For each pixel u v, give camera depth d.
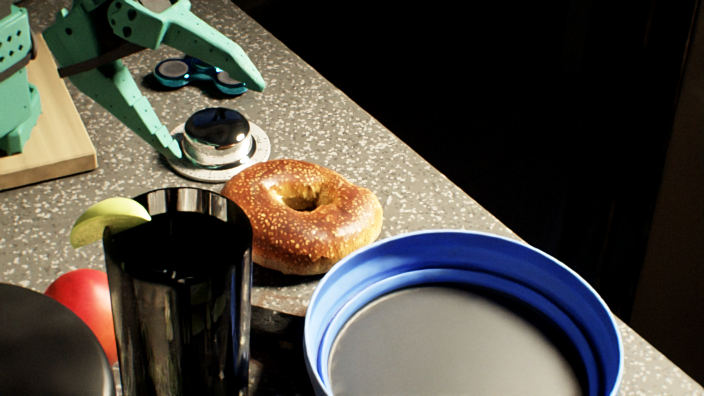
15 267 0.820
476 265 0.816
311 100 0.972
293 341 0.763
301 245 0.810
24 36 0.825
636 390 0.758
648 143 2.523
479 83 2.661
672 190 1.571
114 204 0.609
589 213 1.914
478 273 0.812
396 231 0.860
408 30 2.808
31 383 0.438
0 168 0.870
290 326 0.768
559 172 2.441
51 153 0.884
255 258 0.818
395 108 2.582
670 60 2.754
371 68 2.689
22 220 0.855
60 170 0.885
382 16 2.848
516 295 0.806
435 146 2.490
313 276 0.823
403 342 0.774
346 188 0.856
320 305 0.771
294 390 0.749
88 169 0.894
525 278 0.806
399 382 0.749
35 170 0.877
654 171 1.564
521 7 2.899
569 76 2.657
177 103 0.963
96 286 0.731
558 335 0.786
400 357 0.764
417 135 2.515
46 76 0.955
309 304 0.752
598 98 1.666
